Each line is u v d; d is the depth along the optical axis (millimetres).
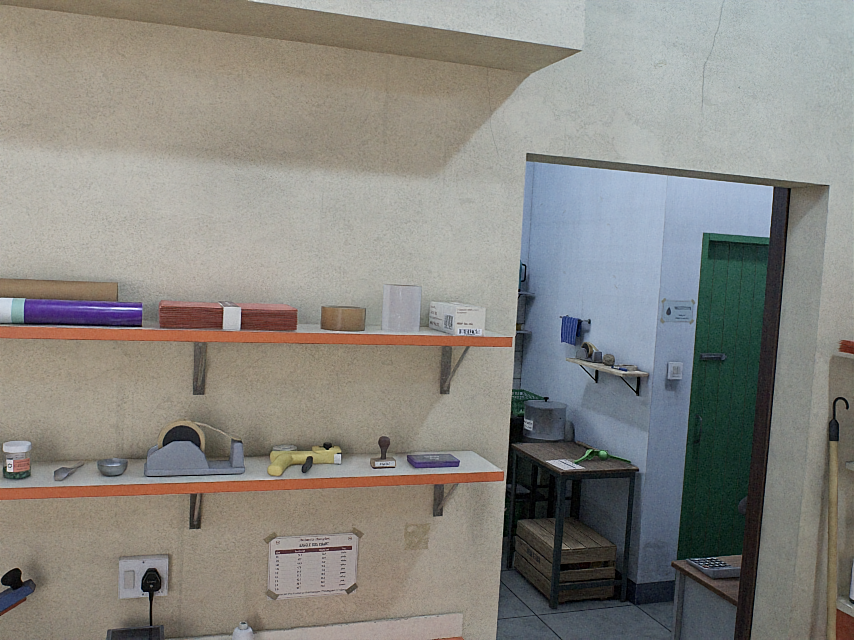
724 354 4521
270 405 1813
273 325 1627
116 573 1738
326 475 1683
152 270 1709
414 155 1868
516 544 4791
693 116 2097
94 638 1735
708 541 4604
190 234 1727
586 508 4920
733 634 2736
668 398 4352
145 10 1576
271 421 1817
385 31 1645
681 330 4340
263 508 1828
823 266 2277
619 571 4556
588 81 1993
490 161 1929
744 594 2527
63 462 1666
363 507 1904
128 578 1719
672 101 2073
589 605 4366
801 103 2204
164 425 1744
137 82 1666
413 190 1875
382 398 1895
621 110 2029
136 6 1551
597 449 4687
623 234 4616
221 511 1799
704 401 4509
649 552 4402
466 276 1935
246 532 1821
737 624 2552
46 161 1625
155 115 1683
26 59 1597
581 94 1990
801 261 2355
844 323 2320
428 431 1939
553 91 1965
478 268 1943
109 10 1586
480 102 1908
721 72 2113
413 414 1923
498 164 1936
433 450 1948
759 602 2474
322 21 1596
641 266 4437
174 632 1789
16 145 1605
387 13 1567
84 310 1515
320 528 1875
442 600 1990
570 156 1995
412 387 1917
